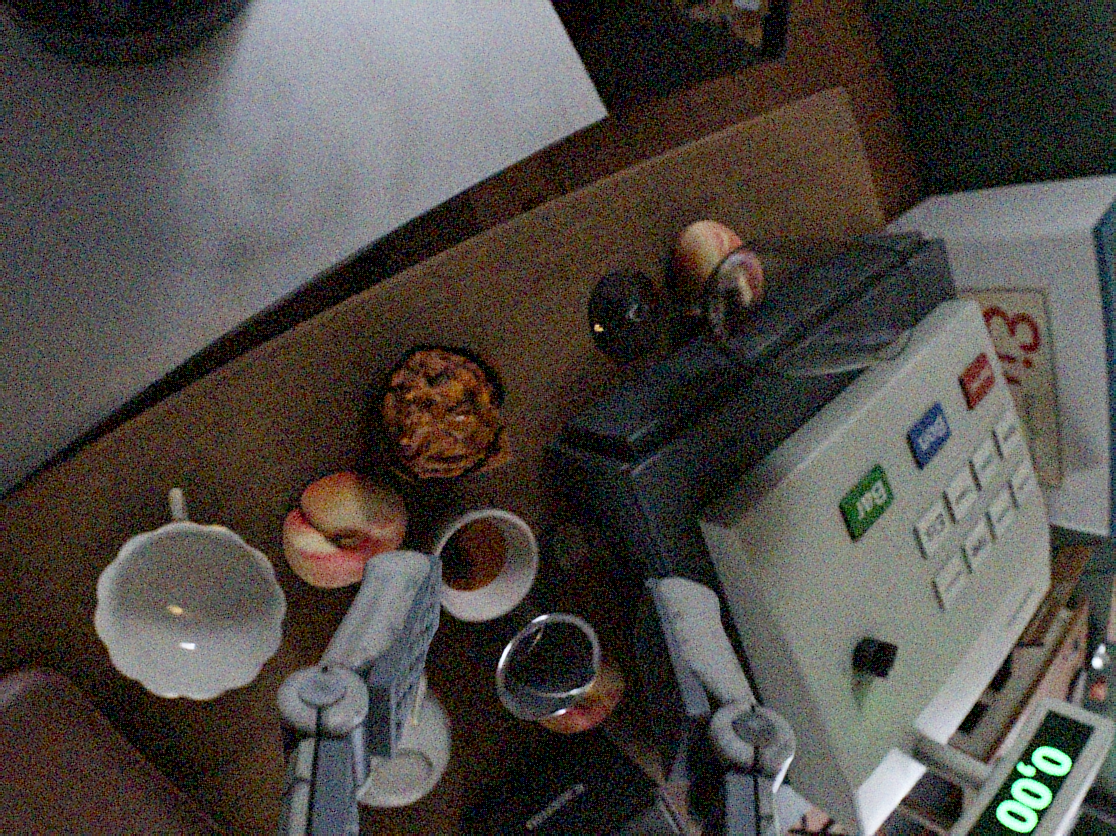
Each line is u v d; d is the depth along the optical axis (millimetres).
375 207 457
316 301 1228
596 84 1341
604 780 444
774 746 74
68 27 300
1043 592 540
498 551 425
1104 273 1287
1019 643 1386
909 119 2070
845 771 400
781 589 379
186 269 398
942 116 1956
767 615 381
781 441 429
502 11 481
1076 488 1627
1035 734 387
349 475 376
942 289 517
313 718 70
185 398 346
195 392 348
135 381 391
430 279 410
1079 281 1356
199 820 361
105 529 330
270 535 379
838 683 397
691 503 395
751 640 418
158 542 327
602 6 1038
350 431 397
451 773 460
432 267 409
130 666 303
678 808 592
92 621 329
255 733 385
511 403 449
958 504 453
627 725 540
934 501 445
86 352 372
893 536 424
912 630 430
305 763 65
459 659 453
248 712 381
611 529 439
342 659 83
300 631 394
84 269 365
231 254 412
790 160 556
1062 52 1493
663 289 500
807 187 570
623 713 536
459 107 476
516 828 432
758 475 403
